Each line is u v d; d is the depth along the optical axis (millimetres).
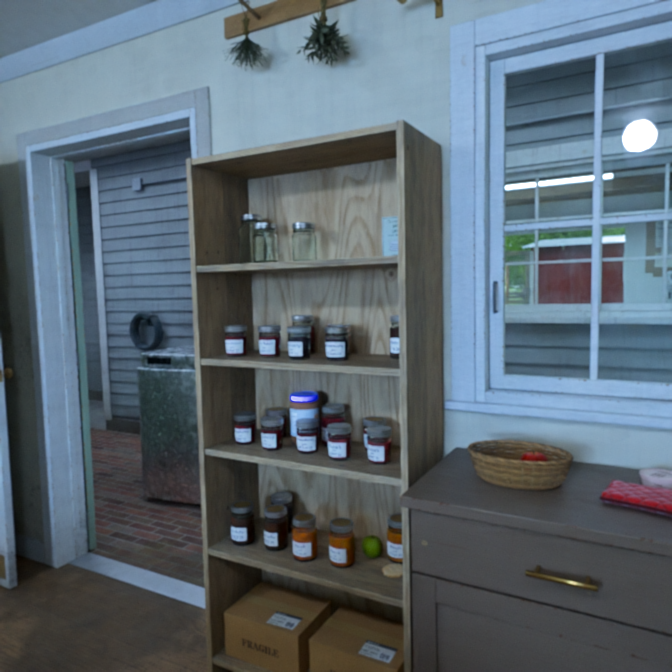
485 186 1642
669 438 1458
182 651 2115
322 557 1777
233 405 1960
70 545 2846
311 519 1754
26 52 2495
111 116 2341
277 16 1904
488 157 1665
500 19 1564
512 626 1241
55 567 2792
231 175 1928
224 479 1925
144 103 2244
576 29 1486
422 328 1556
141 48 2243
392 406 1804
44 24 2271
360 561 1746
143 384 3553
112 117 2339
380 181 1760
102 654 2114
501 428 1667
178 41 2148
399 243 1436
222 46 2049
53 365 2742
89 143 2490
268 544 1826
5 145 2725
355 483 1896
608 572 1128
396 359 1668
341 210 1836
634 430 1496
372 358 1705
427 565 1320
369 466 1608
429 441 1625
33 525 2875
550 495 1306
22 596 2537
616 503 1233
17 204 2720
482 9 1596
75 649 2149
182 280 4930
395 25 1724
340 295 1864
